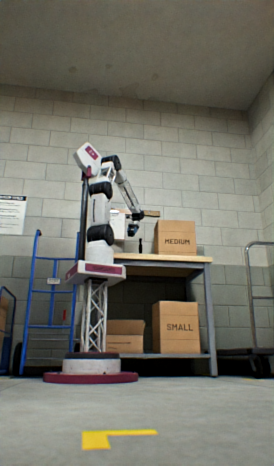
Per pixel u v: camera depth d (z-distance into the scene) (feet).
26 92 12.438
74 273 7.015
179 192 11.939
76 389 4.815
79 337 9.762
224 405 3.148
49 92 12.592
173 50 11.071
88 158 8.844
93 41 10.760
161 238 9.959
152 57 11.328
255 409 2.897
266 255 11.590
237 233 11.717
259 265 11.419
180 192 11.945
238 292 10.970
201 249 11.303
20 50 11.075
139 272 10.085
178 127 12.928
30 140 11.766
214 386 5.371
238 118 13.534
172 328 8.706
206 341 10.268
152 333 10.110
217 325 10.490
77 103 12.610
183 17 10.003
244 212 12.054
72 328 8.751
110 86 12.533
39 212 10.899
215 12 9.858
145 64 11.597
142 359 9.811
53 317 9.845
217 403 3.291
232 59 11.401
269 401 3.451
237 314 10.709
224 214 11.903
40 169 11.436
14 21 10.125
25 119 12.030
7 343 9.297
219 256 11.313
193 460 1.431
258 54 11.214
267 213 11.686
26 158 11.501
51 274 10.268
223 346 10.293
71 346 8.599
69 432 1.979
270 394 4.144
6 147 11.532
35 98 12.405
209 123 13.223
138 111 12.906
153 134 12.639
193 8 9.746
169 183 12.005
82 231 8.151
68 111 12.425
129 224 10.123
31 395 4.009
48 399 3.609
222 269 11.166
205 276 8.864
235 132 13.262
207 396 3.914
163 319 8.738
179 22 10.151
